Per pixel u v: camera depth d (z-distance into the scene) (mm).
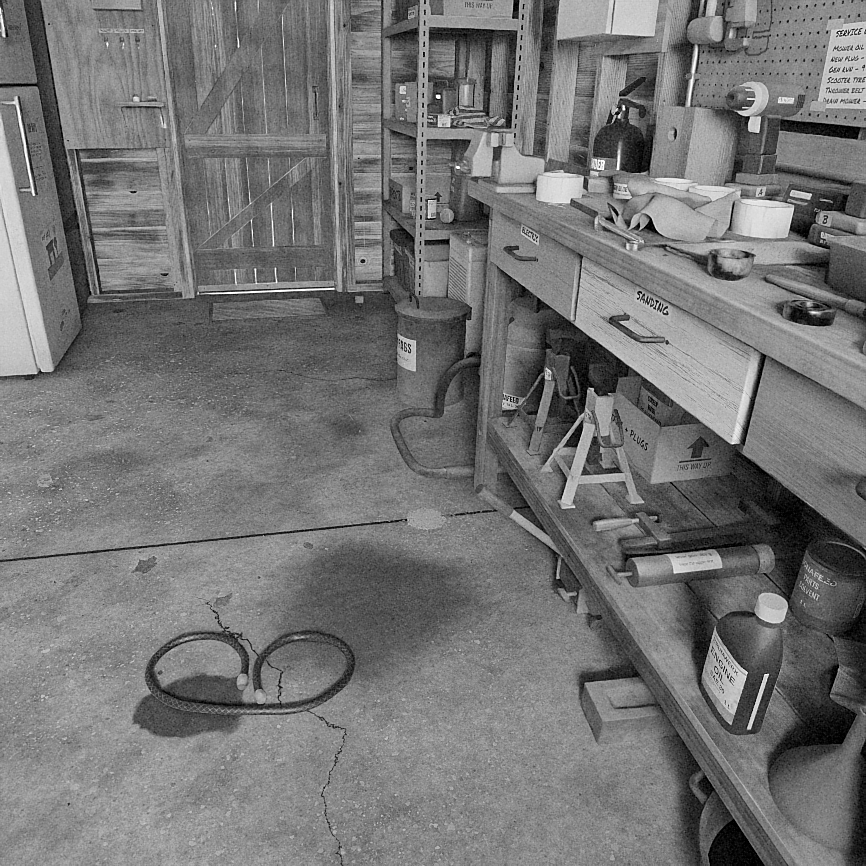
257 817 1193
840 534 1606
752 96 1297
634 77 2309
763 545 1366
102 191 3735
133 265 3929
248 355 3191
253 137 3754
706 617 1261
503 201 1567
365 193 4035
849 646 1195
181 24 3475
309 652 1548
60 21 3274
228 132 3736
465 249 2938
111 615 1636
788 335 737
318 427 2549
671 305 1008
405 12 3263
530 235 1514
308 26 3601
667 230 1168
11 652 1519
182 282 3937
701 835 1072
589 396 1585
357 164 3959
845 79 1333
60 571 1776
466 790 1250
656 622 1248
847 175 1331
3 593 1693
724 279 913
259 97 3696
